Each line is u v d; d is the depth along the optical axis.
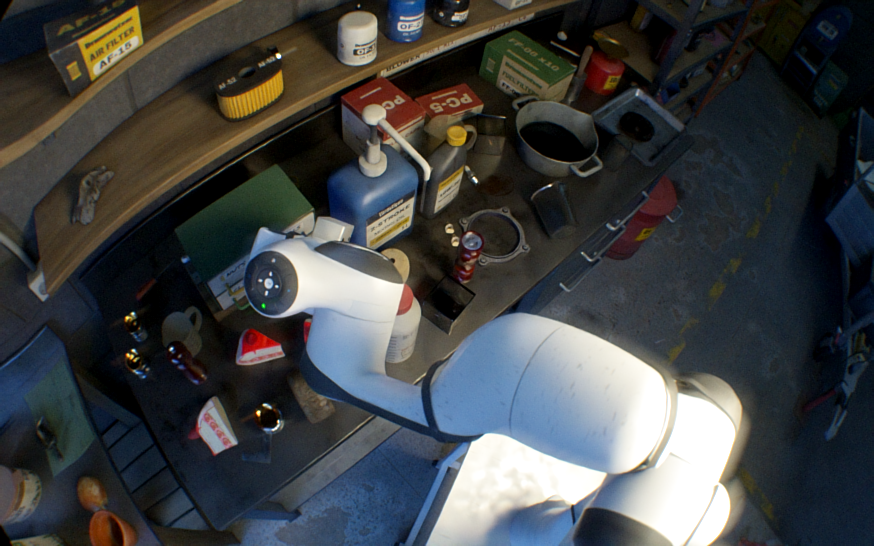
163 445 0.847
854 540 1.642
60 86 0.414
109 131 0.723
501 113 1.408
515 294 1.131
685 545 0.358
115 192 0.664
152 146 0.716
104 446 0.835
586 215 1.270
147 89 0.741
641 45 1.864
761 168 2.881
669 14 1.444
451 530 0.922
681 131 1.499
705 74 2.474
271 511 1.165
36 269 0.698
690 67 1.867
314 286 0.509
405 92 1.371
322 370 0.542
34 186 0.597
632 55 1.802
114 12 0.385
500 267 1.160
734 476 1.833
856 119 2.383
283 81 0.817
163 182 0.685
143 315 0.974
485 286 1.131
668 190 2.012
